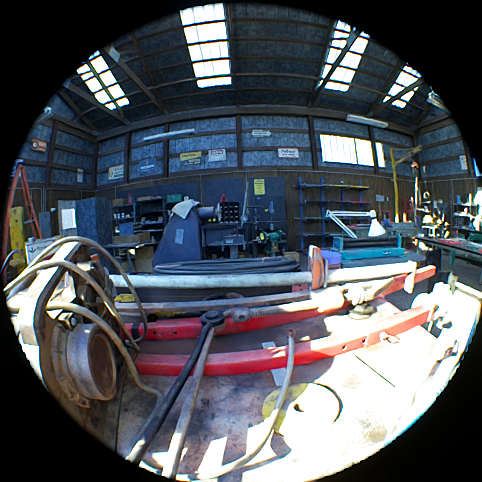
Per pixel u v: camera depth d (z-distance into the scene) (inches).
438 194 198.11
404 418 4.86
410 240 249.46
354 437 6.62
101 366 7.39
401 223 153.72
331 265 23.18
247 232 232.55
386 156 237.73
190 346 17.18
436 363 9.58
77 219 152.98
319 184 240.45
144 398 10.36
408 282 23.30
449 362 4.61
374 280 23.37
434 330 62.02
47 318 5.76
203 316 17.97
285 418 8.99
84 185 226.91
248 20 107.42
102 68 128.98
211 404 10.59
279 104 231.79
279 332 19.21
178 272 23.58
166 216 230.24
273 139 240.74
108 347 9.03
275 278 21.43
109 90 164.72
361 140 237.11
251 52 150.45
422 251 211.38
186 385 12.25
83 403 5.77
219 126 238.76
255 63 166.38
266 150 241.75
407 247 242.99
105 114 204.82
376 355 13.33
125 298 22.89
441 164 184.53
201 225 115.57
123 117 212.79
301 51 145.05
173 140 240.78
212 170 245.53
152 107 217.78
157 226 250.02
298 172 239.12
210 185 242.41
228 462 6.21
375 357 13.12
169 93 199.60
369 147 238.25
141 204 245.42
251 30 120.96
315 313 21.44
